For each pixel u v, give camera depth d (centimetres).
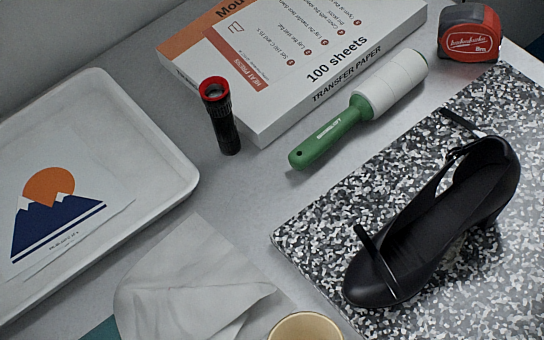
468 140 100.3
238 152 106.6
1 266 100.6
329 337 86.4
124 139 110.3
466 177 89.9
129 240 101.0
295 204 100.7
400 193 97.2
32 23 110.9
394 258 91.2
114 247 99.5
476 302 87.8
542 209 93.3
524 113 101.5
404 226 92.0
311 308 92.3
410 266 90.3
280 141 106.7
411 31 114.5
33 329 95.5
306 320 84.8
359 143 104.8
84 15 115.8
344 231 95.2
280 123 105.6
